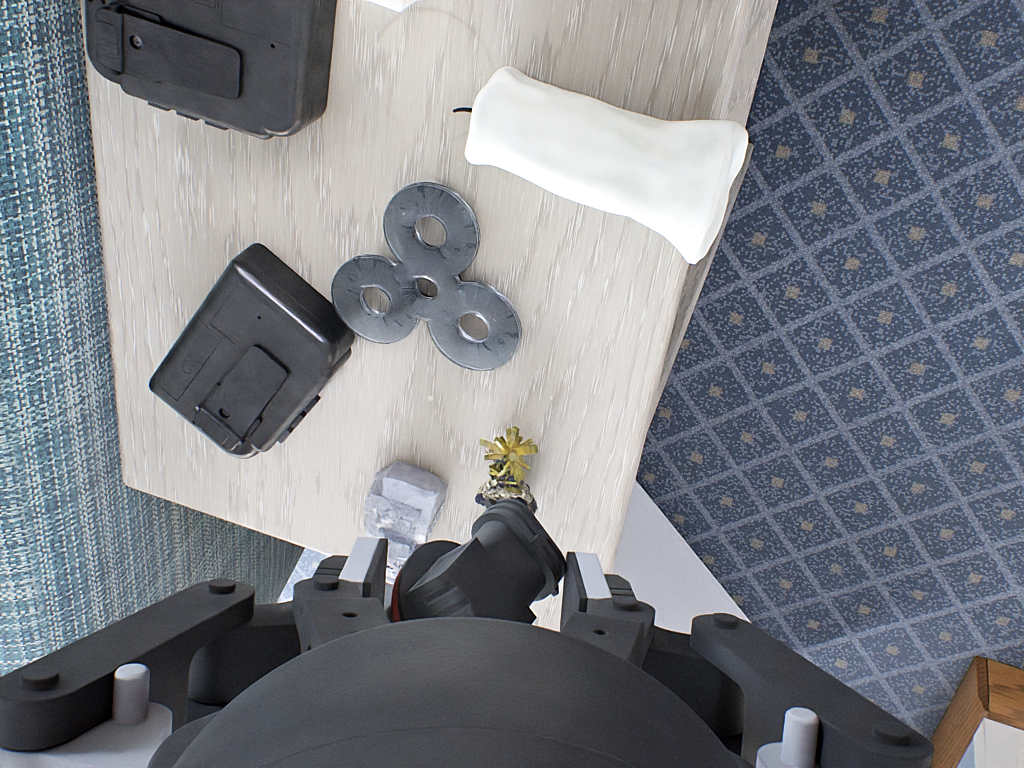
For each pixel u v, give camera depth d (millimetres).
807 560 1543
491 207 530
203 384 609
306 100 505
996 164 1196
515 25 481
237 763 94
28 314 616
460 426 605
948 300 1290
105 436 715
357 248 567
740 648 189
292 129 510
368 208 552
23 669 156
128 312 641
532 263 538
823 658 1623
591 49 475
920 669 1576
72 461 691
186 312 627
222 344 589
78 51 583
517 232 532
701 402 1468
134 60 511
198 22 495
